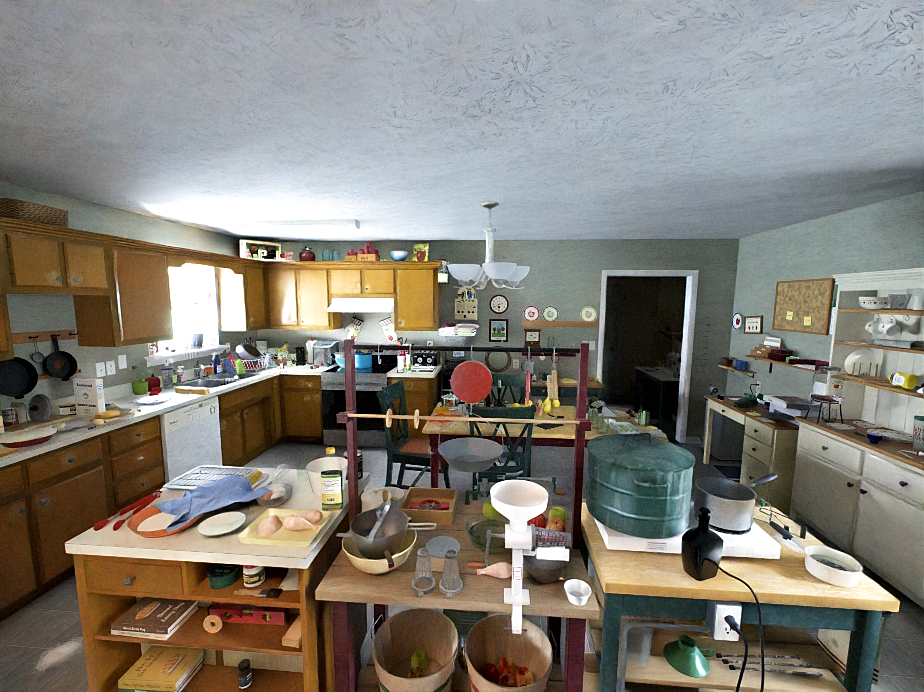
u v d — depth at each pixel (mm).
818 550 1367
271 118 1660
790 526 1591
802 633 1517
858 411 3059
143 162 2209
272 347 5181
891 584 2391
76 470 2458
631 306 6703
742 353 4580
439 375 5068
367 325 5177
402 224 3959
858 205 3061
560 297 4929
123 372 3419
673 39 1143
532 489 1318
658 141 1869
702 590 1244
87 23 1094
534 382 4776
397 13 1047
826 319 3385
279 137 1855
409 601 1280
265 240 5101
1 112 1624
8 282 2356
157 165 2257
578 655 1333
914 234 2702
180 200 3057
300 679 1534
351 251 4837
